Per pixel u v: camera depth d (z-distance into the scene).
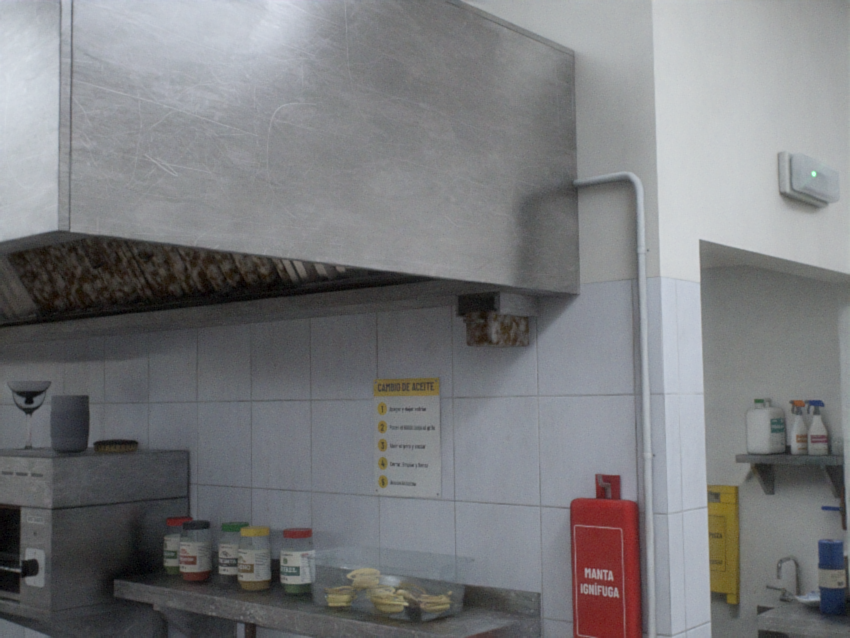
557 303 1.960
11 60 1.222
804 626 2.903
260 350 2.489
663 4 1.892
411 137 1.594
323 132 1.453
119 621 2.571
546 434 1.963
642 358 1.821
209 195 1.298
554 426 1.952
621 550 1.802
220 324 2.534
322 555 2.327
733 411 5.612
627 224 1.872
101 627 2.533
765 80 2.226
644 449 1.810
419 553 2.148
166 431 2.709
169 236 1.250
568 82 1.938
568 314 1.943
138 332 2.773
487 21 1.758
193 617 2.419
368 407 2.257
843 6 2.629
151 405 2.755
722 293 5.681
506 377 2.027
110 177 1.193
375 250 1.519
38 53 1.183
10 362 3.229
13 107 1.214
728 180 2.058
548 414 1.962
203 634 2.438
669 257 1.855
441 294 1.928
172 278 2.477
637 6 1.878
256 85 1.366
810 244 2.367
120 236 1.199
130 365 2.824
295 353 2.411
